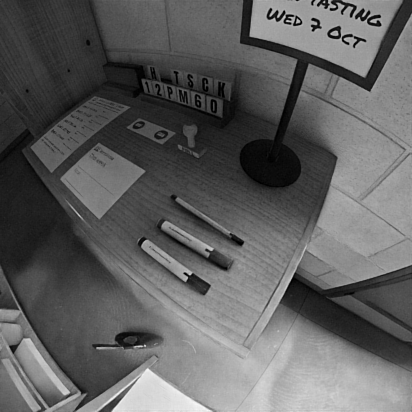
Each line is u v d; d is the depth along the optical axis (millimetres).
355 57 144
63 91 469
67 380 687
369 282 649
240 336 227
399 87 194
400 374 723
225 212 314
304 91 321
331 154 387
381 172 331
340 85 264
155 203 321
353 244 561
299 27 154
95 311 994
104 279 1094
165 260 259
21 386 443
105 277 1101
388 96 218
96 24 402
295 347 916
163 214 311
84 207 317
